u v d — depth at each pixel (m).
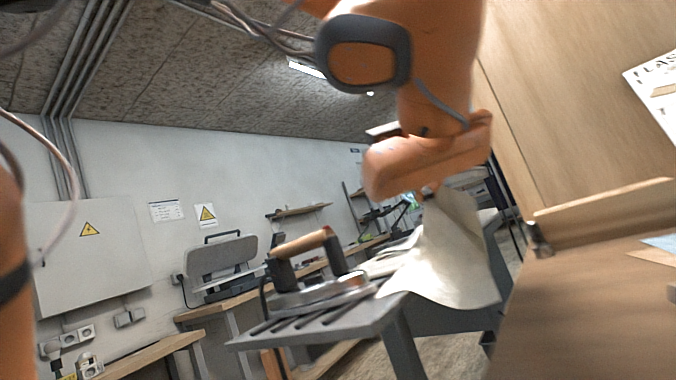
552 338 0.283
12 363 0.216
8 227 0.193
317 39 0.334
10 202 0.195
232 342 0.566
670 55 0.640
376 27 0.303
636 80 0.662
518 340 0.300
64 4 0.277
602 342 0.252
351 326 0.407
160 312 2.006
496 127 0.851
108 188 2.032
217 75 2.107
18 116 1.821
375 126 4.386
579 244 0.532
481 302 0.454
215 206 2.585
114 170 2.098
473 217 0.475
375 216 3.308
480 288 0.461
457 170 0.467
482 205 7.381
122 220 1.920
